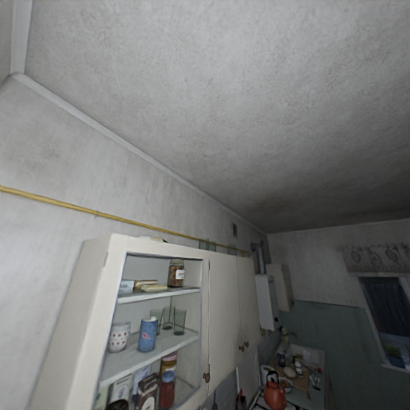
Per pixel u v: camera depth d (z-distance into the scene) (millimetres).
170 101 744
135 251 577
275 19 495
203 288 838
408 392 1790
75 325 471
